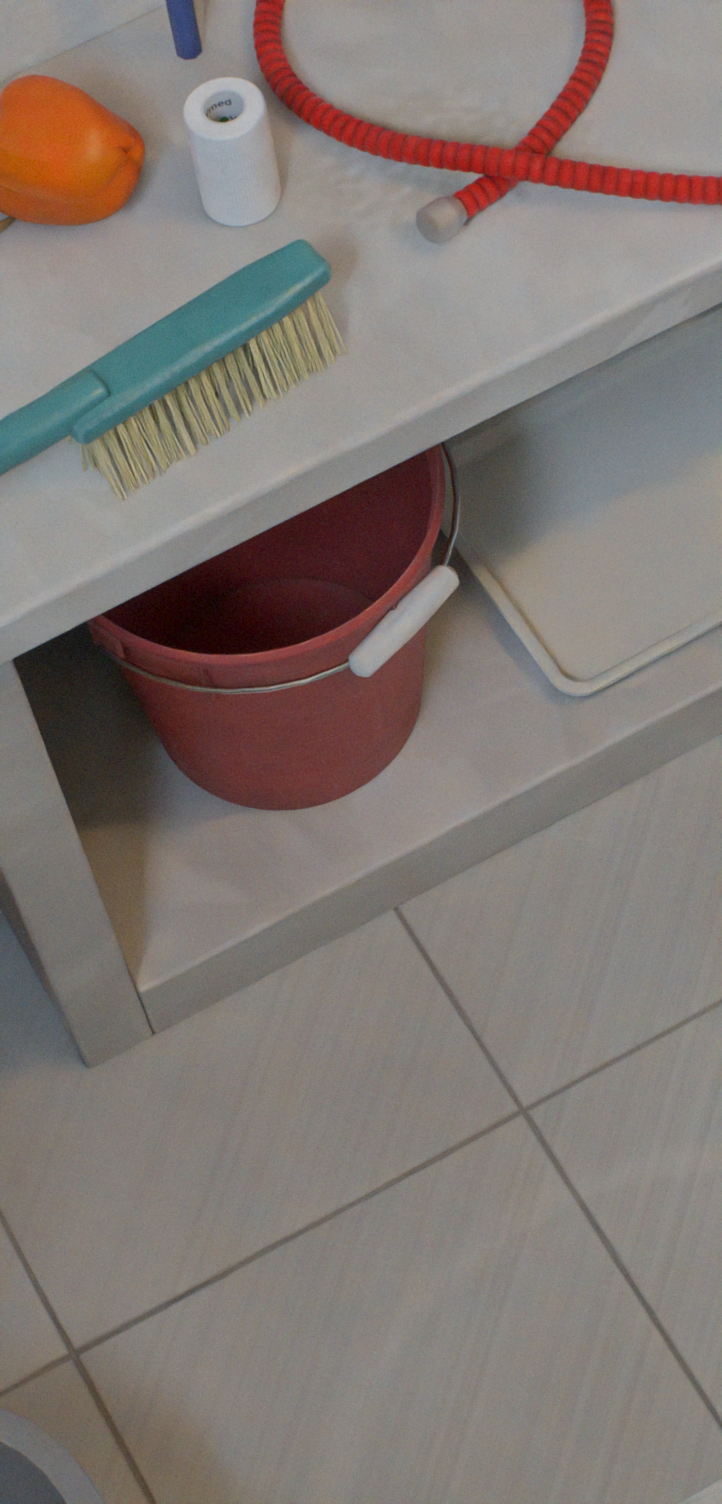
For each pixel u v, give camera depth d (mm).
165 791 2025
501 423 2124
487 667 2049
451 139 1645
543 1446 1851
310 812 2007
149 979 1957
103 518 1542
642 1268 1903
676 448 2119
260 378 1561
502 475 2121
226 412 1568
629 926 2021
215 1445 1872
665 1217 1918
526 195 1621
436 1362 1885
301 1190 1950
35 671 2082
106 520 1542
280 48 1673
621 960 2010
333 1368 1889
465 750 2019
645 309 1586
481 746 2019
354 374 1572
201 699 1851
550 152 1634
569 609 2062
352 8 1701
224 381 1566
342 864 1985
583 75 1638
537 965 2014
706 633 2046
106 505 1546
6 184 1604
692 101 1643
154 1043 2012
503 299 1587
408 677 1939
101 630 1803
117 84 1689
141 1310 1920
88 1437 1882
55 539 1539
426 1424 1865
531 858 2054
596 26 1656
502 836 2038
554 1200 1931
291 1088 1986
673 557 2075
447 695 2041
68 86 1597
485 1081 1976
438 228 1588
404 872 2007
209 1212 1949
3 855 1735
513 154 1593
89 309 1611
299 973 2027
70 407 1495
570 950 2017
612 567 2075
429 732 2028
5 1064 2014
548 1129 1955
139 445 1535
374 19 1695
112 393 1504
